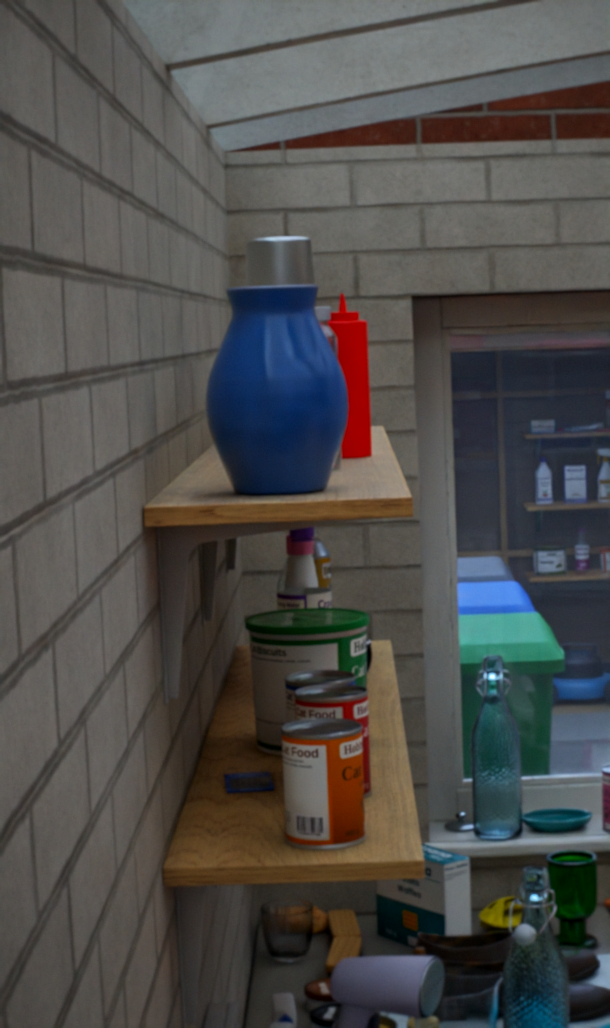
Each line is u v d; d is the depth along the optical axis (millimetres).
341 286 3056
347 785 1711
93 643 1302
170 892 1747
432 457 3210
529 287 3048
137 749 1535
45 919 1052
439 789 3268
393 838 1741
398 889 2986
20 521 1030
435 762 3263
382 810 1845
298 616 2157
